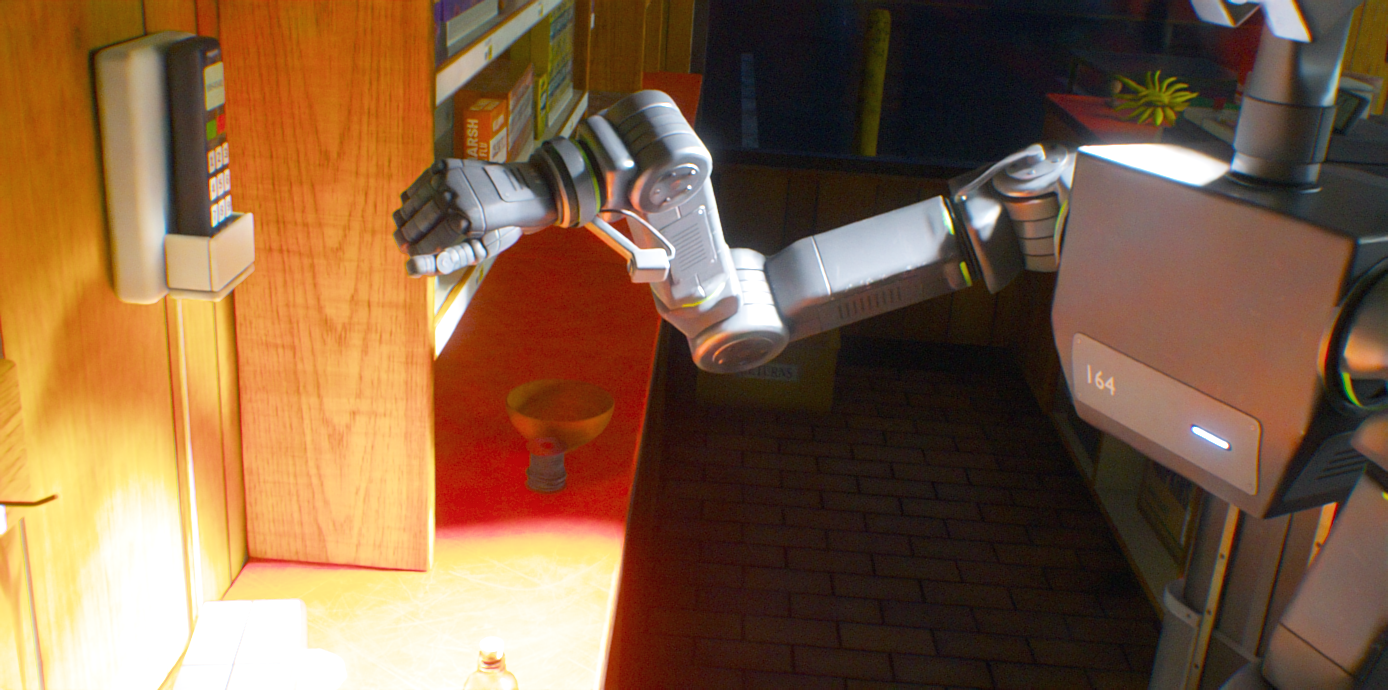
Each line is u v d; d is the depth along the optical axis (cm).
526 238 219.5
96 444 87.6
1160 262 100.4
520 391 147.0
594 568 121.5
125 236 86.1
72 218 82.0
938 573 302.0
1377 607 86.6
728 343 117.6
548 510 131.3
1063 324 110.6
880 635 276.1
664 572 294.1
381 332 110.9
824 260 118.0
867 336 419.9
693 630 273.1
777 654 267.0
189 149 87.1
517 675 105.2
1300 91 94.5
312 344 111.5
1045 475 355.1
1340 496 100.0
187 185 88.0
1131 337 103.8
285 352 111.8
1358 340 86.3
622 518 130.9
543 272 203.0
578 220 93.1
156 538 98.6
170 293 89.4
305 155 105.9
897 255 116.7
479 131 144.6
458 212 86.4
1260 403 93.4
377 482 115.8
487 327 178.8
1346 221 89.0
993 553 312.6
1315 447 92.0
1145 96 353.1
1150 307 101.7
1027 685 262.8
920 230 117.3
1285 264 90.4
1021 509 335.2
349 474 115.6
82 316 84.2
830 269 117.5
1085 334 108.3
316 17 102.1
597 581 119.4
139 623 96.7
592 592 117.6
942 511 331.1
